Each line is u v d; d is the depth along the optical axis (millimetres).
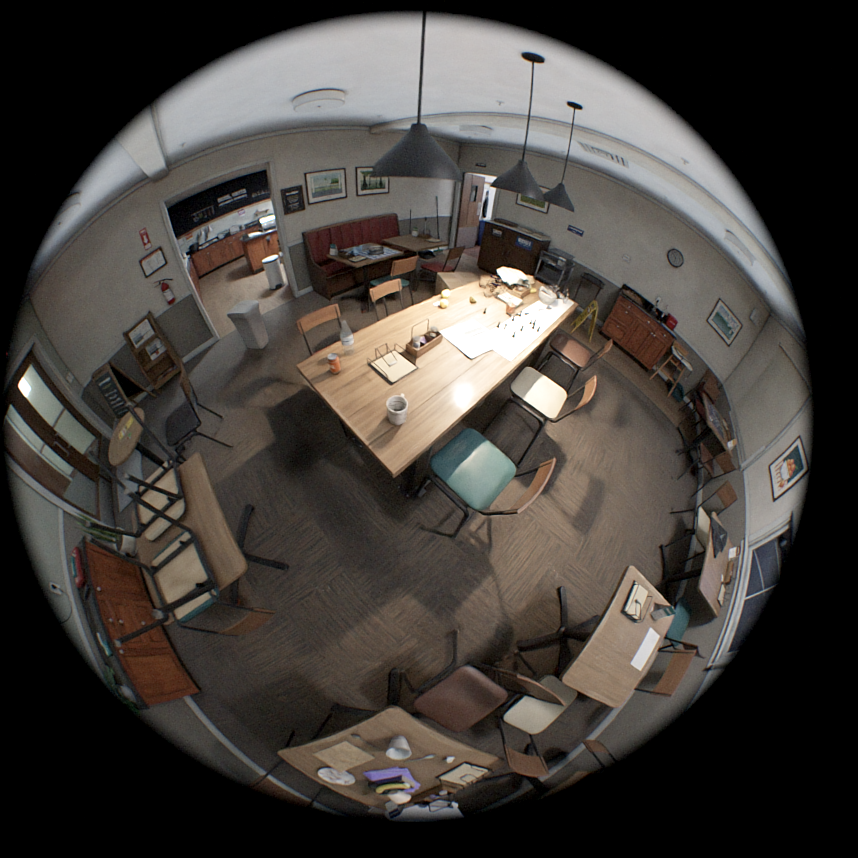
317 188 2282
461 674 716
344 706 777
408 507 1689
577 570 1355
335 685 886
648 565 1238
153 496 803
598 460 1911
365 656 1053
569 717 509
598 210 2137
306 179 2066
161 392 2252
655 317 2256
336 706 743
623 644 486
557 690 551
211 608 1059
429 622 1218
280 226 2386
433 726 685
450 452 1237
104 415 1594
